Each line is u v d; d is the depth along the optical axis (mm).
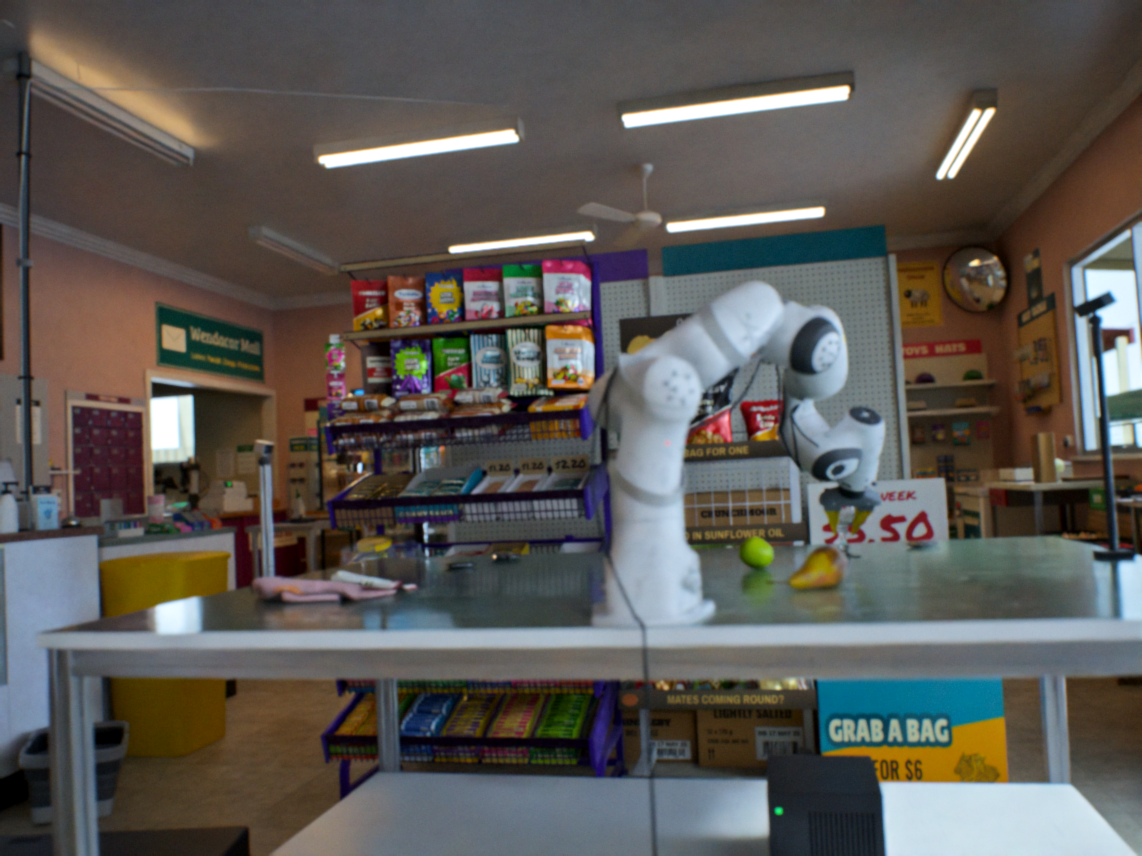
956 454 7950
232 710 4461
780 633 1198
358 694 3127
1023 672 1140
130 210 6263
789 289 3774
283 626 1415
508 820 2204
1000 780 2821
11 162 5249
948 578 1589
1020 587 1430
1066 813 2048
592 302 3237
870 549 2216
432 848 2052
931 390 8016
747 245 3824
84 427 6707
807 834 1772
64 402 6536
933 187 6667
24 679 3253
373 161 5589
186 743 3707
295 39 4018
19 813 3069
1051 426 6719
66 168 5401
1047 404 6732
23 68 3961
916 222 7625
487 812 2265
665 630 1232
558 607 1483
